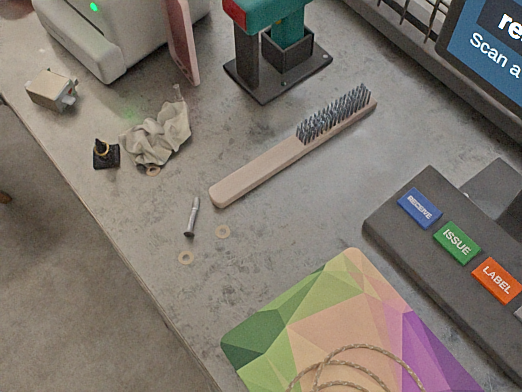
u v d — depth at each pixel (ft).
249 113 2.814
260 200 2.578
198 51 3.011
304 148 2.650
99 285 5.731
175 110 2.798
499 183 2.570
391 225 2.412
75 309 5.617
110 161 2.669
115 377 5.301
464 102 2.822
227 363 2.233
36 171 6.385
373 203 2.562
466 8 1.978
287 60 2.824
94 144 2.738
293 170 2.652
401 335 2.265
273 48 2.802
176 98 2.830
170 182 2.631
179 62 2.977
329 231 2.499
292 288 2.364
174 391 5.231
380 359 2.222
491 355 2.210
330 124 2.675
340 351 2.222
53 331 5.518
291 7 2.516
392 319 2.296
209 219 2.536
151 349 5.416
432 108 2.808
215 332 2.292
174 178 2.641
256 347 2.249
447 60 2.187
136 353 5.401
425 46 2.832
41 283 5.753
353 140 2.727
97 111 2.832
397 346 2.245
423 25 2.792
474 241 2.331
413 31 2.880
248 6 2.364
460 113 2.791
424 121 2.772
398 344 2.248
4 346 5.460
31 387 5.277
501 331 2.193
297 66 2.918
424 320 2.304
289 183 2.619
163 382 5.271
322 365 2.179
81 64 2.977
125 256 2.457
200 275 2.409
